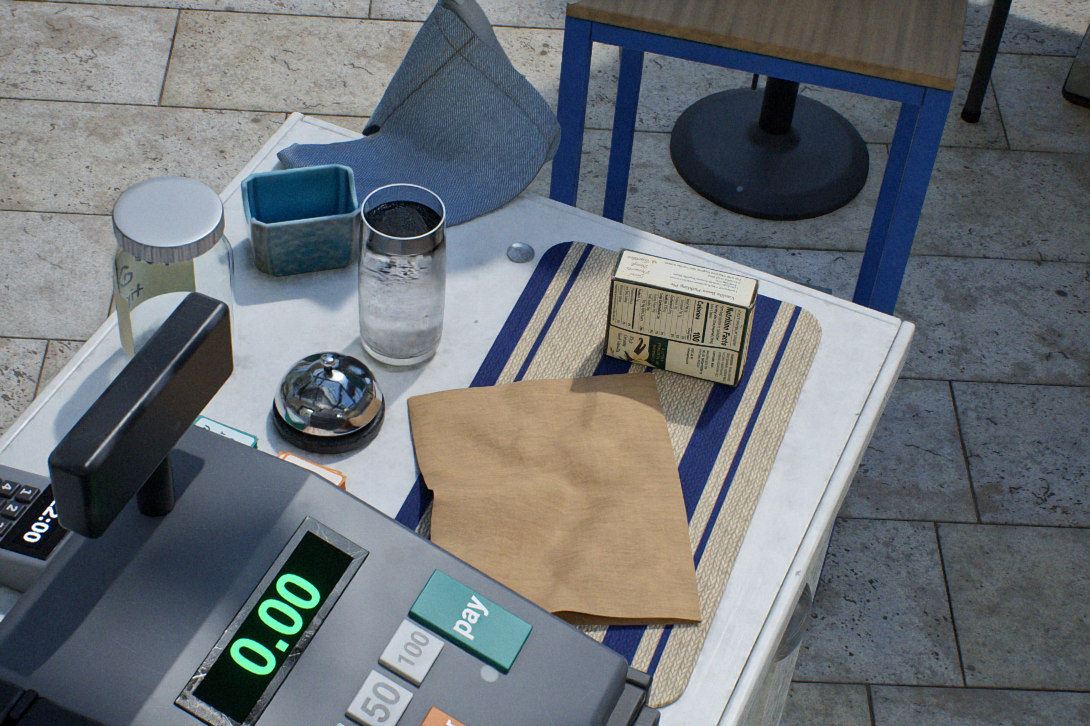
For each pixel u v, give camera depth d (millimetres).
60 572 1102
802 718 2328
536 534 1375
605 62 3222
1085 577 2513
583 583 1341
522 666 1133
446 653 1122
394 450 1438
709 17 1833
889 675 2382
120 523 1130
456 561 1162
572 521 1393
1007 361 2786
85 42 3163
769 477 1444
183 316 1098
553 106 3129
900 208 1911
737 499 1421
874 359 1540
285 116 3069
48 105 3043
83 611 1084
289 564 1122
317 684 1084
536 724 1113
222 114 3057
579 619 1333
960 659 2410
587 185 2996
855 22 1844
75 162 2951
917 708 2350
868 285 2548
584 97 1916
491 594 1156
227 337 1120
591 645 1157
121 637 1073
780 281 1597
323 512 1153
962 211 3014
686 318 1459
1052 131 3174
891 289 1987
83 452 1021
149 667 1061
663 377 1504
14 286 2754
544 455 1433
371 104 3101
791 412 1487
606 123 3108
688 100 3164
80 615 1082
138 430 1051
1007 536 2553
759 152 3021
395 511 1396
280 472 1165
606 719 1150
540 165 1646
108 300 2747
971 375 2760
